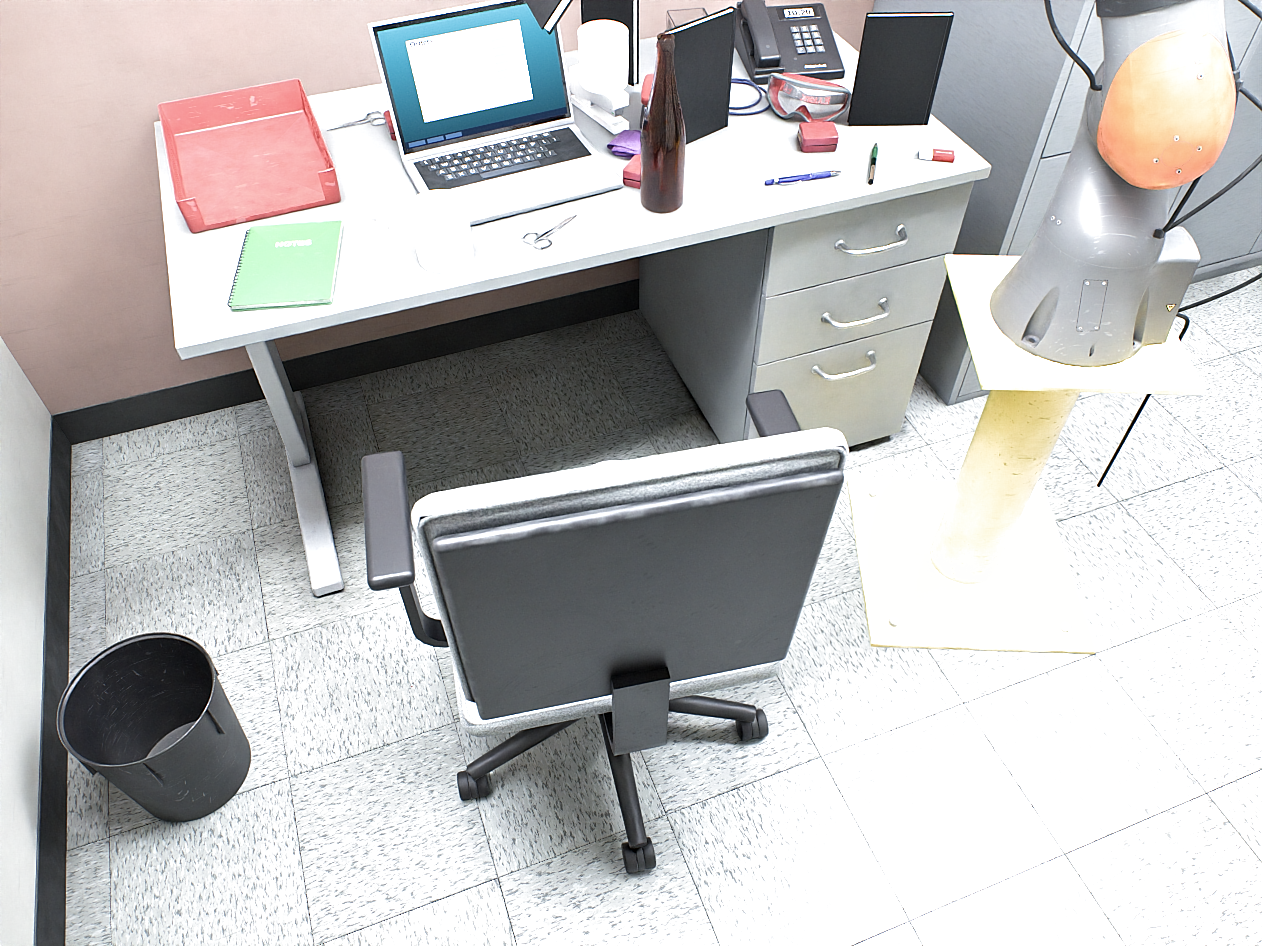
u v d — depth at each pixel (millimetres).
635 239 1568
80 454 2249
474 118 1710
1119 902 1581
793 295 1799
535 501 892
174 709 1750
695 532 940
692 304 2157
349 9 1811
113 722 1650
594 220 1604
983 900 1583
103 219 1924
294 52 1830
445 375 2429
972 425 2311
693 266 2086
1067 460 2235
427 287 1484
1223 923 1560
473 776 1646
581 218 1608
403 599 1358
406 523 1254
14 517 1827
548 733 1678
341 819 1673
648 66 1970
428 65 1641
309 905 1578
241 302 1441
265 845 1644
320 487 2130
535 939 1544
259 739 1773
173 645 1627
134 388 2224
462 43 1647
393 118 1657
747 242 1784
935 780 1720
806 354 1933
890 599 1963
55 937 1512
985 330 1525
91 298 2033
